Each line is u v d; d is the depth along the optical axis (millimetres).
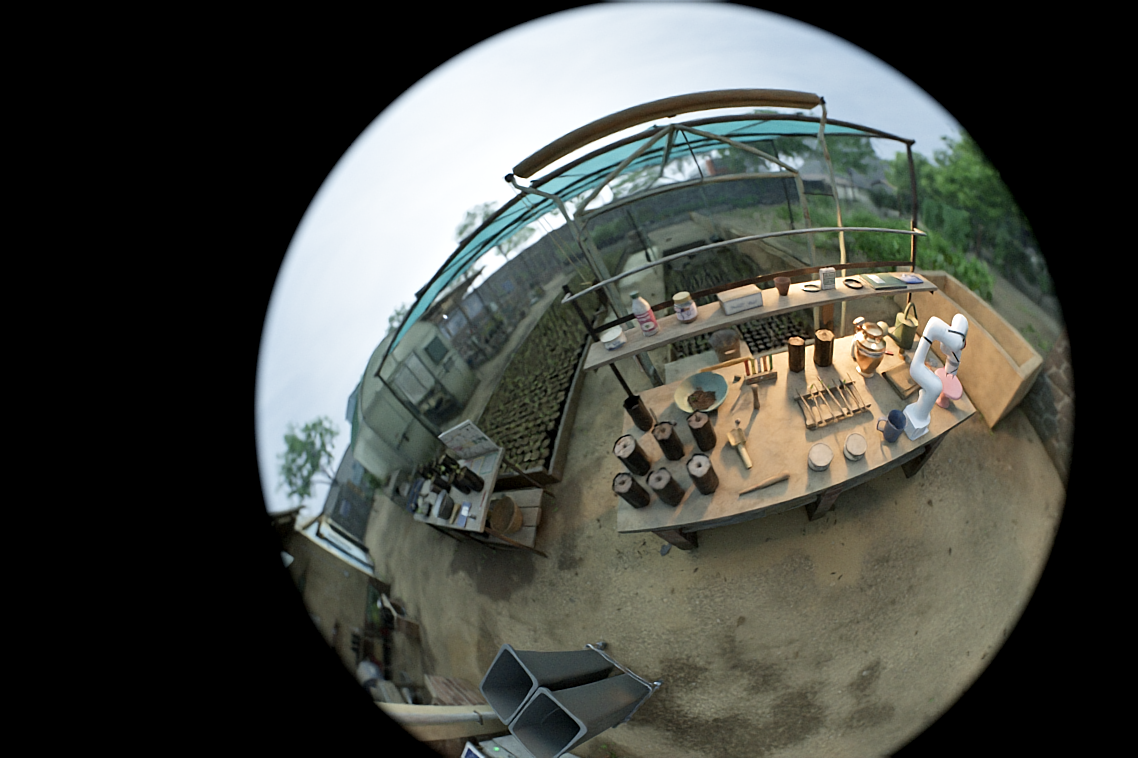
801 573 1167
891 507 1121
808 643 832
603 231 9197
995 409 710
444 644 1144
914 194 887
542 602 1512
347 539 2336
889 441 734
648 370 2158
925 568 711
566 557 1758
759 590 1201
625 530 945
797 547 1289
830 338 984
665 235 8794
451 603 1586
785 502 819
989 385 769
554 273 12633
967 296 1050
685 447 1108
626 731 611
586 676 743
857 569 1006
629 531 950
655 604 1343
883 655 496
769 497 837
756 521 1509
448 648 1110
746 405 1135
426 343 3754
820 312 2176
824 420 902
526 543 1716
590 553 1731
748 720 550
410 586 1838
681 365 2208
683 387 1270
